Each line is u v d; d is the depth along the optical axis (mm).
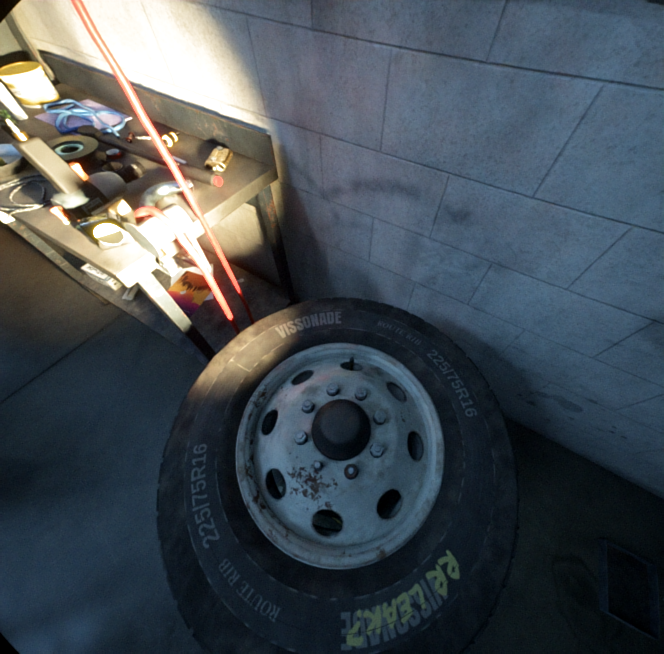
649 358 800
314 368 704
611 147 541
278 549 495
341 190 932
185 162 935
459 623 438
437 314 1123
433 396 646
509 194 680
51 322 1660
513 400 1269
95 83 1134
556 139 570
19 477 1233
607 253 666
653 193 558
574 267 724
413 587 455
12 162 858
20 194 825
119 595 1035
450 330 1151
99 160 914
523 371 1099
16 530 1135
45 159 654
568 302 800
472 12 512
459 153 673
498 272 845
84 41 1076
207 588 453
